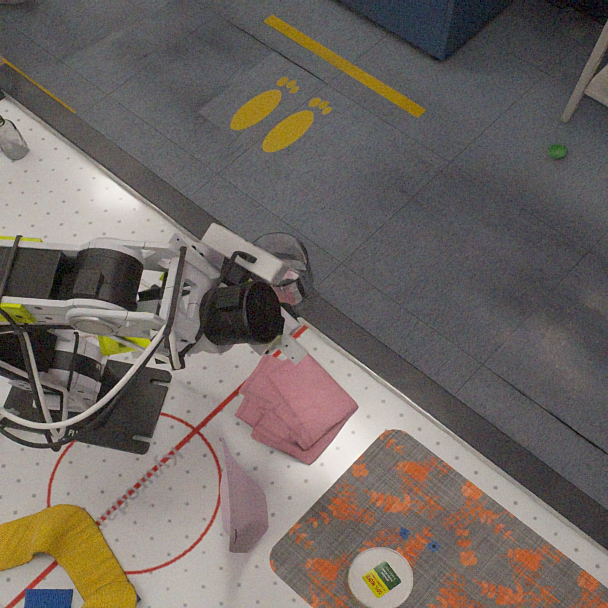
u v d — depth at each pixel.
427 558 0.971
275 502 1.006
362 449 1.033
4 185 1.226
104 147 1.228
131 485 1.019
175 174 2.133
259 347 0.806
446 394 1.042
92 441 1.034
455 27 2.142
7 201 1.213
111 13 2.395
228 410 1.060
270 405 1.046
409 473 1.017
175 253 0.659
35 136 1.266
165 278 0.702
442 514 0.993
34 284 0.648
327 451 1.033
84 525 0.990
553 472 0.994
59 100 2.251
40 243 0.663
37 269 0.654
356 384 1.073
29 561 0.971
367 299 1.958
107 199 1.211
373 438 1.040
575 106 2.103
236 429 1.049
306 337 1.104
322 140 2.172
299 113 2.213
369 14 2.299
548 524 0.987
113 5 2.409
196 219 1.167
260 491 0.972
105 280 0.637
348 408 1.038
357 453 1.031
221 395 1.070
